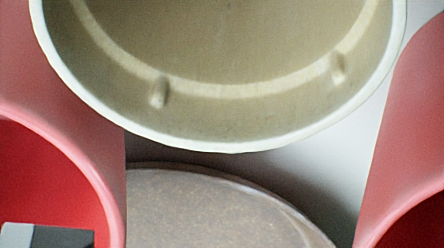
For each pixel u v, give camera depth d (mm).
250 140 348
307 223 452
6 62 344
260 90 357
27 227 200
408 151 359
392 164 363
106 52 350
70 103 349
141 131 347
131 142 468
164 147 468
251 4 378
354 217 485
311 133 343
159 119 350
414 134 363
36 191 429
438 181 337
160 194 478
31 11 322
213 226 488
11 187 434
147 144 468
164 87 355
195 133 350
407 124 372
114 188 351
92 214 397
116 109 344
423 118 366
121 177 363
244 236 490
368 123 453
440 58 388
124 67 353
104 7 352
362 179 471
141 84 354
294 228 485
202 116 354
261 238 490
